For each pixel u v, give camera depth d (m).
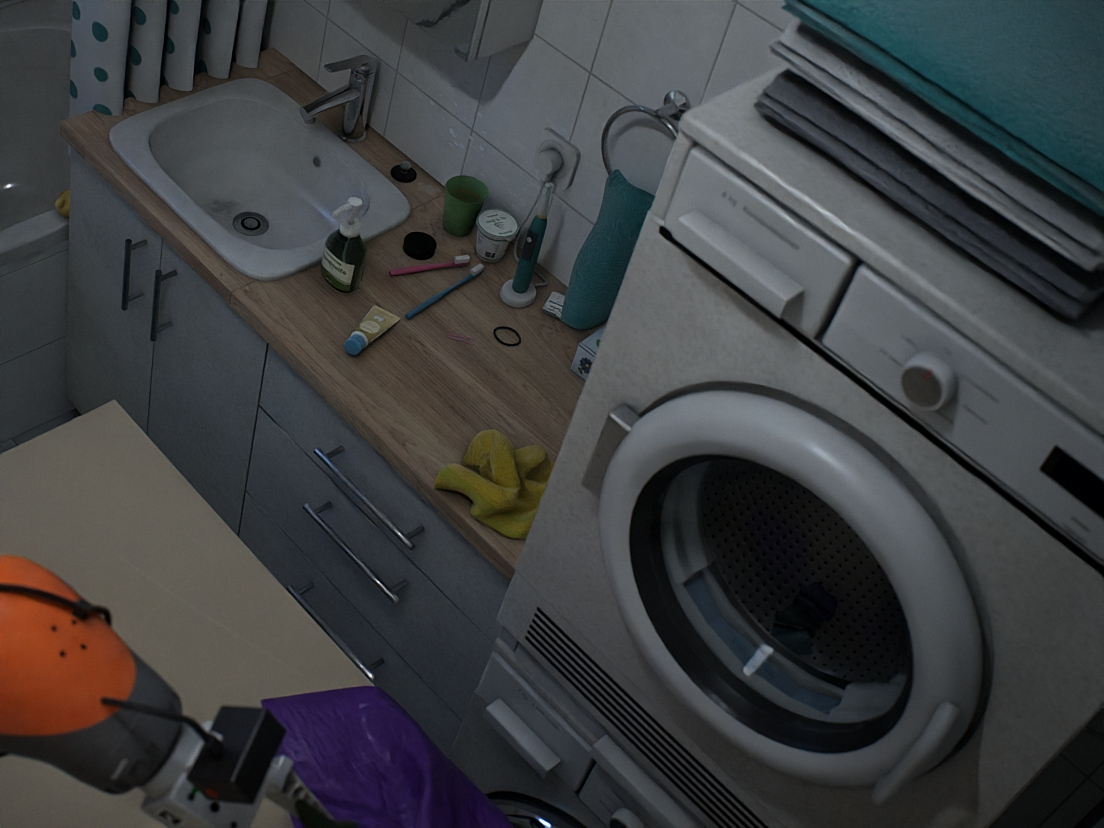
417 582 2.245
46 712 1.020
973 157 1.177
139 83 2.678
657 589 1.537
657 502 1.496
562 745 1.851
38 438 2.019
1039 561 1.174
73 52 2.649
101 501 1.951
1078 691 1.181
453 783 1.671
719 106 1.338
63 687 1.023
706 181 1.325
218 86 2.753
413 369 2.265
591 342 2.279
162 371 2.688
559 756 1.866
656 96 2.173
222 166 2.767
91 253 2.755
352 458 2.268
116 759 1.043
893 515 1.239
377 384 2.229
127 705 1.027
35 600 1.039
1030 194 1.146
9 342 2.914
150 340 2.683
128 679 1.061
